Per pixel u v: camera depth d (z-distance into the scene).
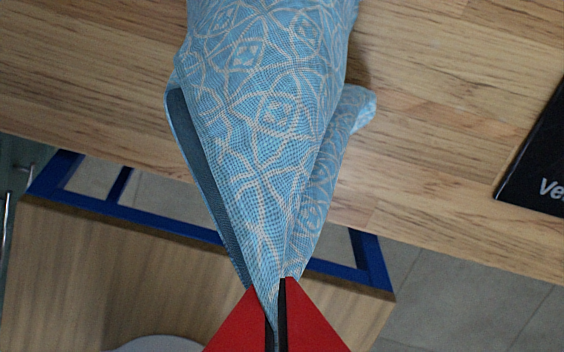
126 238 0.526
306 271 0.544
